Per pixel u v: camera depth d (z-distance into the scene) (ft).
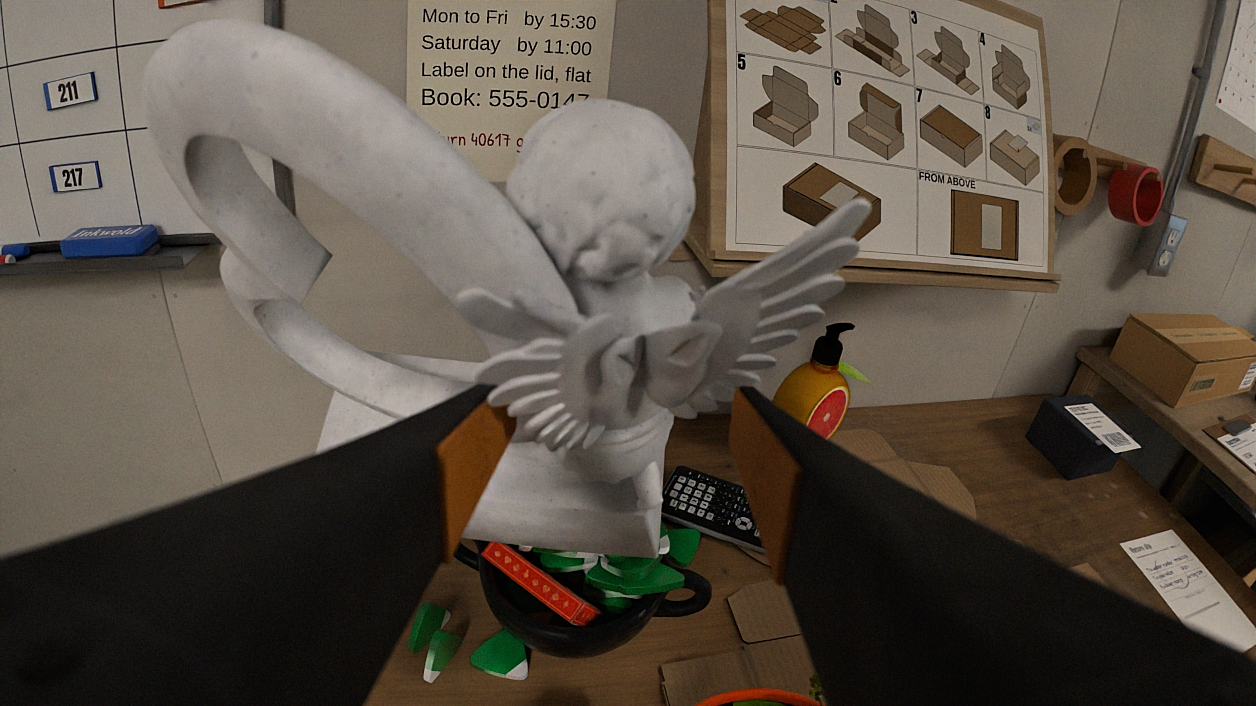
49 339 1.887
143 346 2.003
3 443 2.060
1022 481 2.329
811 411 2.220
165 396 2.130
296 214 1.895
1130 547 1.947
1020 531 2.049
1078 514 2.137
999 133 1.851
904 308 2.556
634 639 1.597
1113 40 2.021
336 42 1.645
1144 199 2.299
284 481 0.192
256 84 0.251
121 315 1.920
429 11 1.650
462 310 0.253
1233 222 2.754
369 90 0.262
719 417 2.597
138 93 1.525
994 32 1.813
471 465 0.308
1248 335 2.698
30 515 2.295
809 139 1.703
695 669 1.511
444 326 2.215
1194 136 2.357
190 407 2.179
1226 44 2.088
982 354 2.808
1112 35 2.010
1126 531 2.035
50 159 1.534
